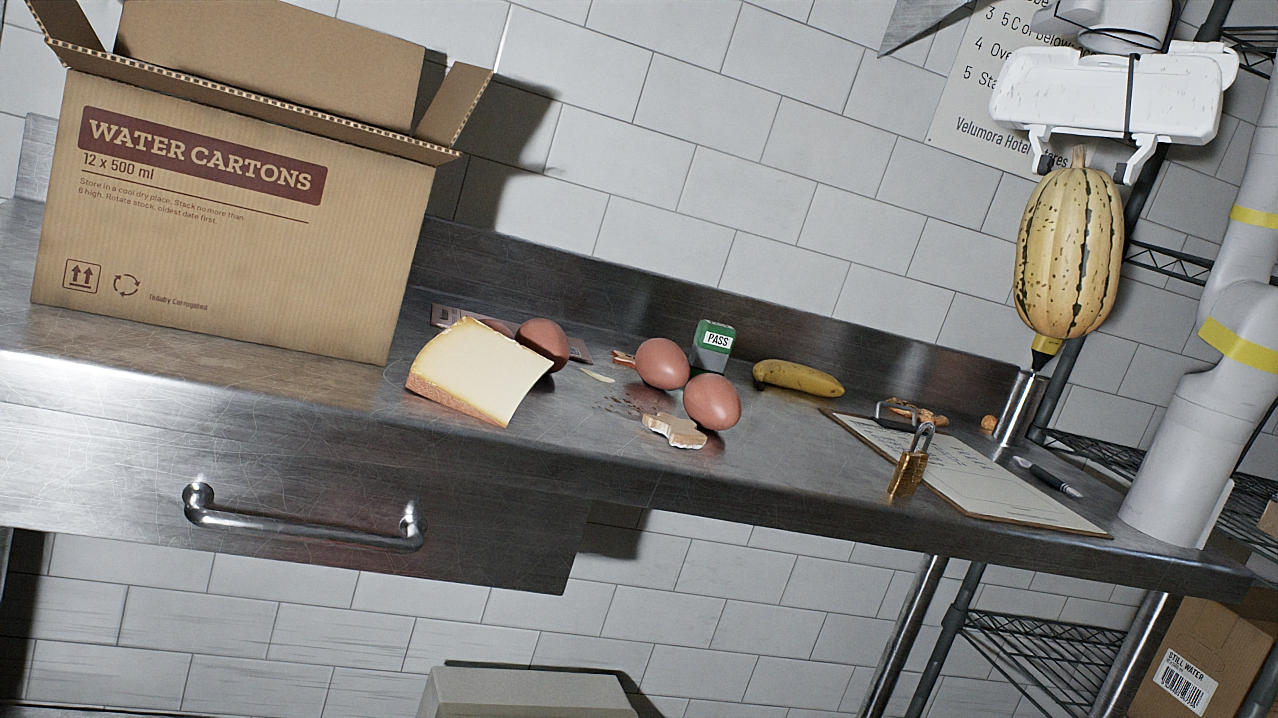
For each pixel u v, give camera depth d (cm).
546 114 127.3
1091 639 187.1
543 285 132.1
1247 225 112.7
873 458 113.7
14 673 131.9
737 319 141.8
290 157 83.3
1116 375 167.8
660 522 152.1
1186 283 165.5
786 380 134.5
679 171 134.7
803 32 133.2
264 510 81.4
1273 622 138.1
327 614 141.7
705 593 158.8
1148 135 88.5
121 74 73.5
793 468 100.2
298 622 140.8
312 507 82.5
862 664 173.1
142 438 76.8
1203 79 85.6
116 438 76.3
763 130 136.2
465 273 128.7
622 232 135.3
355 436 79.8
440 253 127.0
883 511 97.2
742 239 140.6
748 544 158.0
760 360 145.0
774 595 162.8
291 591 139.0
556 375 107.4
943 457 122.3
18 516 76.2
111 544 129.8
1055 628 183.5
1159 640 120.7
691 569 156.5
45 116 110.7
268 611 139.0
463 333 92.7
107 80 77.1
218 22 99.2
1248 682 132.3
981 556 102.7
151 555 131.8
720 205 138.0
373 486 83.4
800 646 167.9
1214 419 113.2
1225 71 85.9
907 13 131.5
